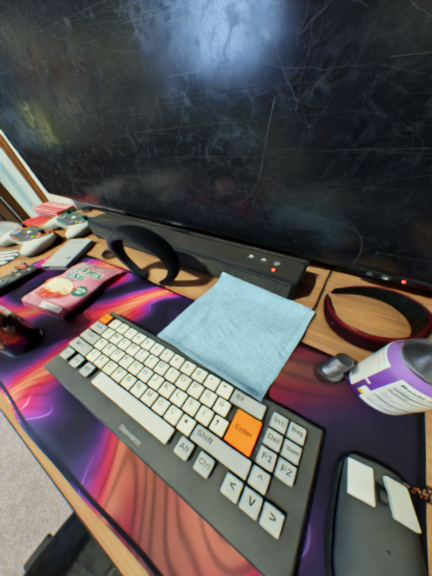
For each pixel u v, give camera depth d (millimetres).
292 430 215
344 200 299
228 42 241
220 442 211
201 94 294
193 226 516
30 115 522
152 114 353
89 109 414
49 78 408
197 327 342
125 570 171
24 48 387
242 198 384
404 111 211
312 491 196
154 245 328
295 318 345
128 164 471
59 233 659
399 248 309
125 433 227
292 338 311
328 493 195
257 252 407
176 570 168
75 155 548
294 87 240
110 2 270
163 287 429
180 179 426
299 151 283
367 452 215
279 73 238
